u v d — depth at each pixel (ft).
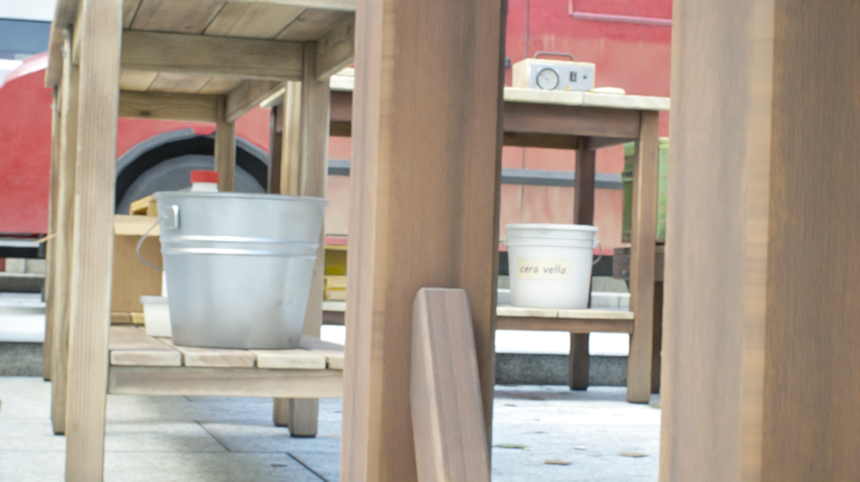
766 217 1.089
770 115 1.091
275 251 7.475
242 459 8.774
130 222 10.500
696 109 1.188
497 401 13.606
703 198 1.169
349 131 14.804
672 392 1.211
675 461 1.200
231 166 14.464
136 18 9.342
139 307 10.698
